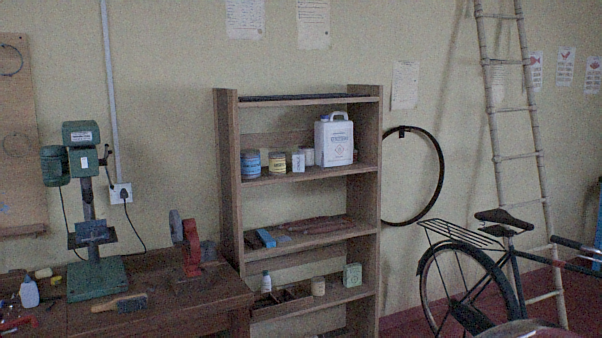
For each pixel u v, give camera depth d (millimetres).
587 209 3859
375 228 2443
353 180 2607
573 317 3142
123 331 1564
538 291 3518
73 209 2044
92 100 2005
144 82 2091
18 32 1841
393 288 3002
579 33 3427
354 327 2761
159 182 2197
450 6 2824
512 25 3094
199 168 2275
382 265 2926
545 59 3303
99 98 2017
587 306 3284
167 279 1891
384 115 2735
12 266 1971
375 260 2486
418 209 2986
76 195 2040
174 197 2242
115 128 2057
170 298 1730
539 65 3281
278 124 2430
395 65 2708
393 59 2697
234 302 1739
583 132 3654
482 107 3095
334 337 2736
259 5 2273
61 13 1897
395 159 2829
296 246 2233
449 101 2951
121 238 2160
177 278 1763
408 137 2847
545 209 2934
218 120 2185
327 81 2521
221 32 2212
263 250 2161
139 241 2201
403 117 2803
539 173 2944
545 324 799
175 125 2186
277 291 2446
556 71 3370
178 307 1663
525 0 3111
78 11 1924
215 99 2195
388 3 2616
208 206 2330
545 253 3693
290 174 2218
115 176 2102
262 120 2385
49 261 2035
